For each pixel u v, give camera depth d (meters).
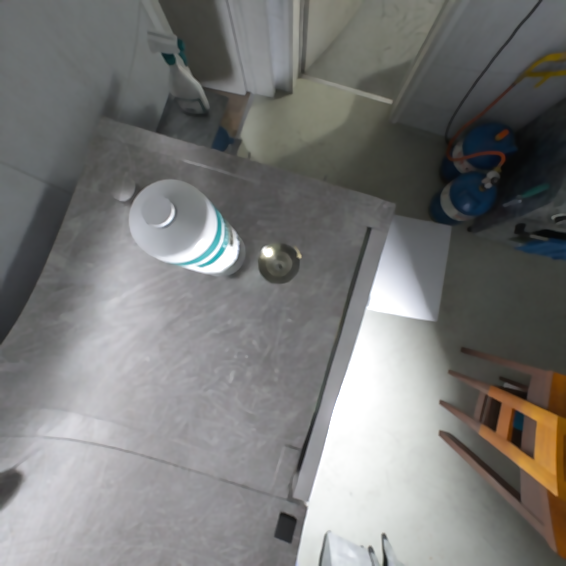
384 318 2.325
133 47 0.869
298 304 0.695
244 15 1.813
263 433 0.674
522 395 1.838
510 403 1.677
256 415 0.677
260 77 2.242
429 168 2.413
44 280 0.696
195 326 0.690
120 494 0.664
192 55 2.147
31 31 0.670
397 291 1.482
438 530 2.222
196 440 0.672
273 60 2.142
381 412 2.274
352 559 2.063
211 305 0.694
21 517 0.664
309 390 0.681
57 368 0.682
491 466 2.254
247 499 0.664
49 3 0.698
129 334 0.688
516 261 2.363
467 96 1.843
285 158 2.412
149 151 0.721
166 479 0.666
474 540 2.224
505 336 2.320
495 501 2.240
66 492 0.665
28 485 0.667
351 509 2.224
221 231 0.443
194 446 0.671
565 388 1.541
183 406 0.677
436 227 1.506
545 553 2.230
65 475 0.667
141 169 0.716
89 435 0.672
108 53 0.801
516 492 1.706
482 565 2.217
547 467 1.459
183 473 0.667
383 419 2.271
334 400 0.683
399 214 2.384
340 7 2.266
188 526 0.660
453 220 2.136
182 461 0.669
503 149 1.884
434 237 1.503
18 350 0.685
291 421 0.676
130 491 0.664
